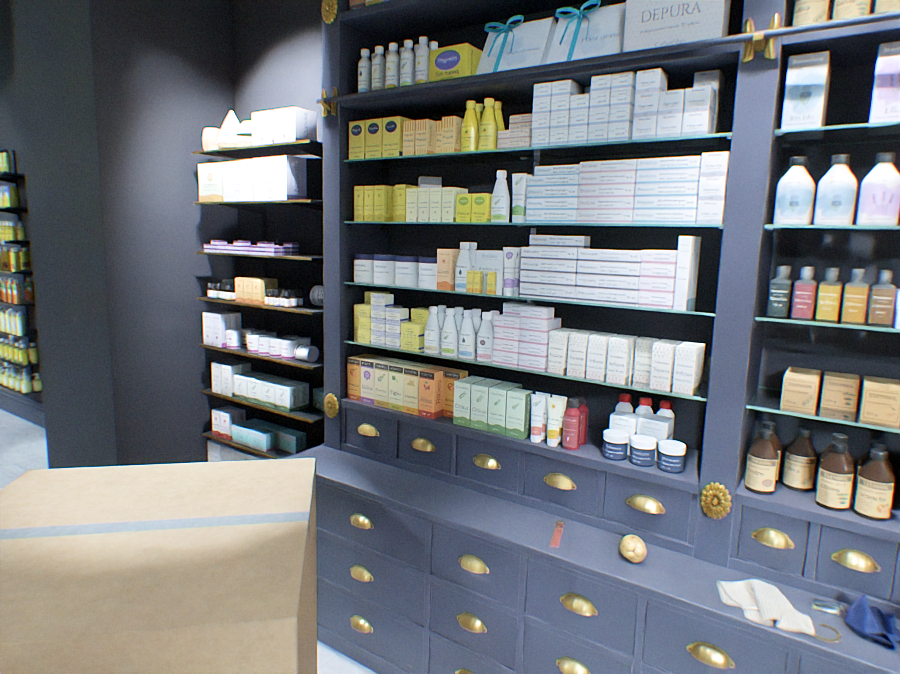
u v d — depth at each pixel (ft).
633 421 6.336
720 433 5.490
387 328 7.796
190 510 5.463
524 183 6.527
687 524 5.797
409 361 8.064
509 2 6.805
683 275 5.645
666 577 5.411
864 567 4.934
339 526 7.561
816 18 4.829
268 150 9.222
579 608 5.669
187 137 9.895
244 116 10.456
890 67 4.616
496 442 6.897
